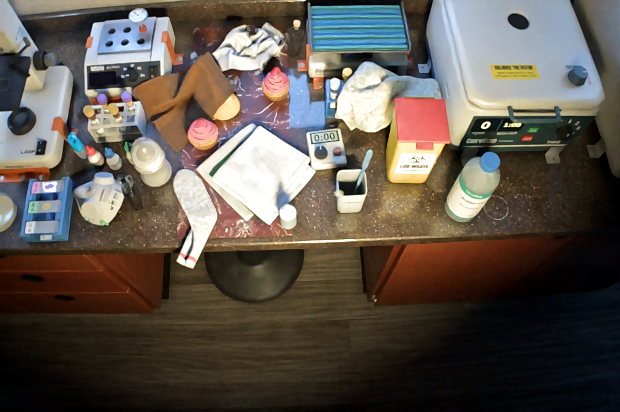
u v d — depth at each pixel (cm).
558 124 102.7
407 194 110.1
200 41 126.8
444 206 109.0
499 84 97.5
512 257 134.1
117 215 107.7
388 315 189.0
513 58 100.3
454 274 145.7
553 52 101.3
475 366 181.0
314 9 118.7
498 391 177.1
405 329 186.8
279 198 108.3
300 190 110.3
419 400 176.2
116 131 112.9
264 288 190.4
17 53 100.5
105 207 104.4
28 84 113.0
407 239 106.4
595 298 191.0
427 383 178.7
